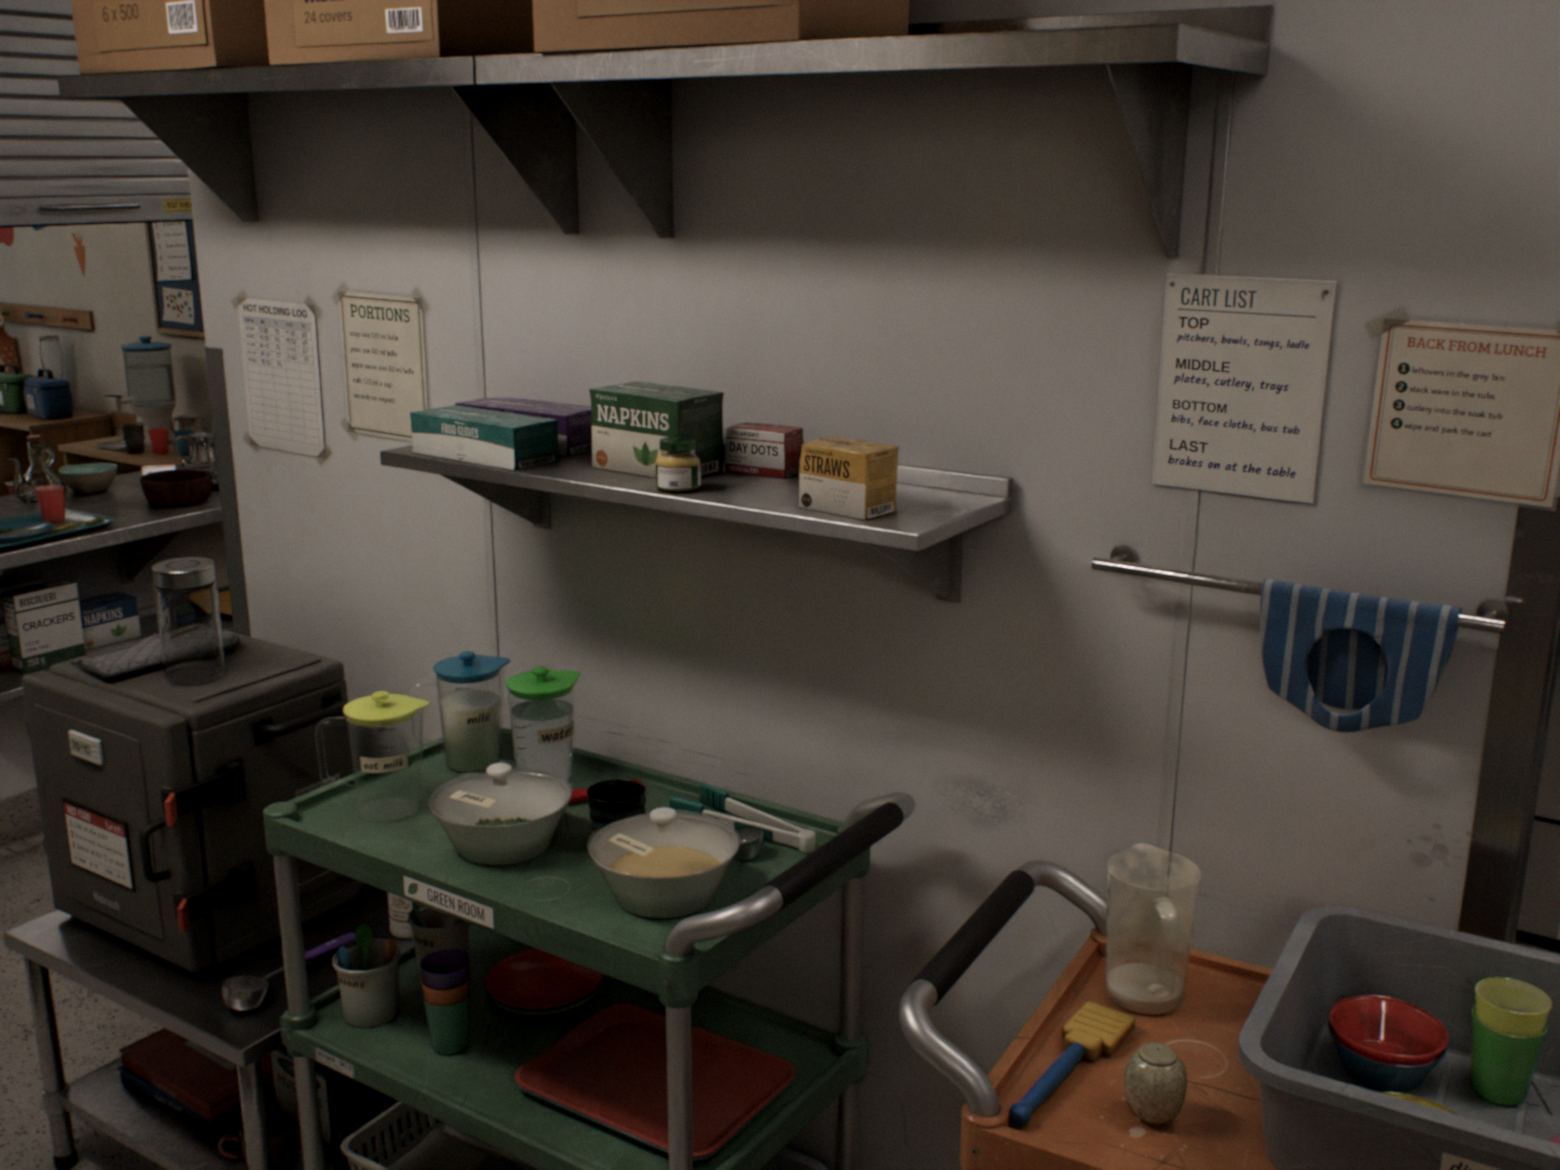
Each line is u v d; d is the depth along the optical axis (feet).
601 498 6.788
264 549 9.649
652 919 6.481
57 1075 9.205
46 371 20.529
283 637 9.750
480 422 7.174
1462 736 5.760
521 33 7.063
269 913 8.739
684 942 5.995
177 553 14.649
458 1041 7.450
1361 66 5.422
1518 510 5.463
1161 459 6.158
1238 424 5.948
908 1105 7.716
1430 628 5.520
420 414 7.411
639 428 6.909
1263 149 5.675
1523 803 5.686
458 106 7.869
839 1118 7.617
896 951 7.531
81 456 19.663
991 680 6.866
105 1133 9.723
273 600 9.719
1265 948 6.415
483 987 8.080
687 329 7.371
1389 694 5.663
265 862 8.656
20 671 12.852
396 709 7.343
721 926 5.868
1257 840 6.323
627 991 8.047
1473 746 5.746
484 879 6.835
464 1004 7.409
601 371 7.739
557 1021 7.764
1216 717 6.299
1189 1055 5.509
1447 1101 5.218
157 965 8.573
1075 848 6.822
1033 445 6.482
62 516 13.089
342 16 6.847
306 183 8.649
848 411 6.963
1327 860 6.172
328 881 9.063
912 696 7.127
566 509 8.097
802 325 6.996
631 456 6.984
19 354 22.096
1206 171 5.811
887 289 6.704
